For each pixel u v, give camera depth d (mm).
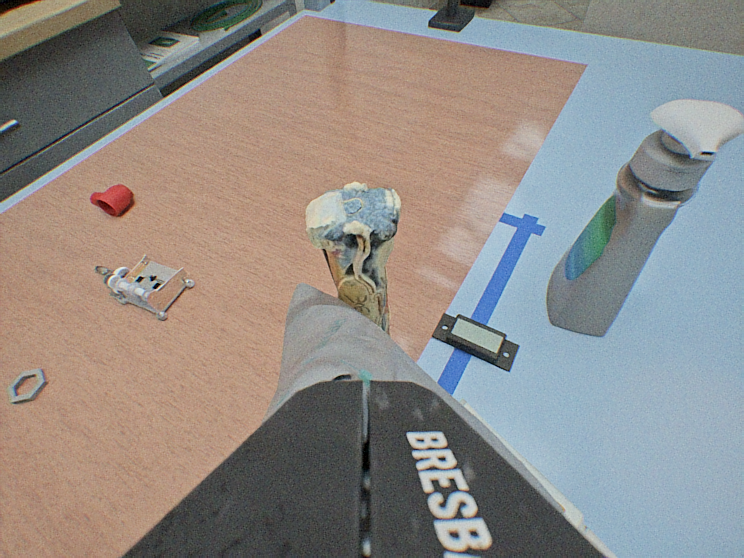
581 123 479
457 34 650
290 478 61
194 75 1282
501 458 66
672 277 340
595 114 488
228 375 317
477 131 485
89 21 616
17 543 258
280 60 643
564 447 267
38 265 408
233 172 475
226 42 1075
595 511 244
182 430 294
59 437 298
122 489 273
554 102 509
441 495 58
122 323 356
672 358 297
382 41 654
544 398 287
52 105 635
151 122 559
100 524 261
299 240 400
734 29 820
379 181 444
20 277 400
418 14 710
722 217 375
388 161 464
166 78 976
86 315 365
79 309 370
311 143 498
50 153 659
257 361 323
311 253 388
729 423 268
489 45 618
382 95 553
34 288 390
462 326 314
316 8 751
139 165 500
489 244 378
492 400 289
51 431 301
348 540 50
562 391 289
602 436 269
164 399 309
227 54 1354
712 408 274
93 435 297
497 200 411
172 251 405
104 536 256
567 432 272
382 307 218
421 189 430
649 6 866
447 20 657
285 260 385
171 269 365
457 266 364
